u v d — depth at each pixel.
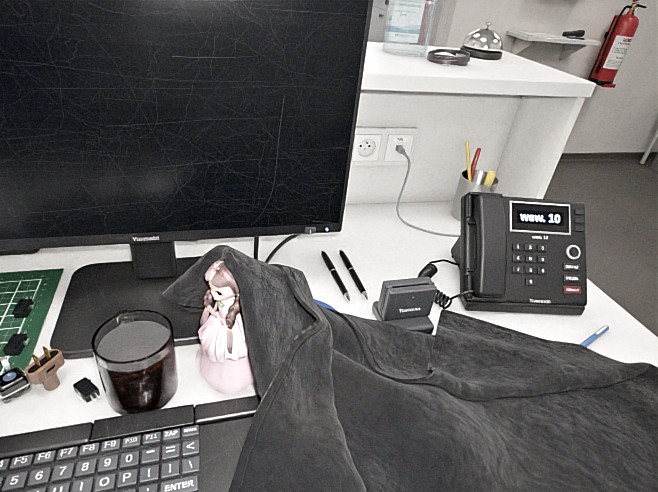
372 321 0.600
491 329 0.672
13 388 0.488
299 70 0.507
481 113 0.934
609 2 2.927
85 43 0.439
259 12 0.464
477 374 0.583
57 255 0.715
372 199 0.982
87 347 0.549
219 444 0.462
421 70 0.721
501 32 2.840
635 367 0.600
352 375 0.501
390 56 0.797
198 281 0.486
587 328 0.705
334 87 0.529
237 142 0.535
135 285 0.654
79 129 0.481
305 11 0.475
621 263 2.334
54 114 0.466
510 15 2.794
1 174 0.486
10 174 0.488
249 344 0.446
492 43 0.863
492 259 0.665
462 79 0.710
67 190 0.514
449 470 0.453
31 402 0.496
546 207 0.727
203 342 0.503
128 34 0.444
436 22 2.712
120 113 0.482
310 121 0.545
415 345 0.603
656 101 3.500
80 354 0.545
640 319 1.952
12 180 0.492
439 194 1.025
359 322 0.574
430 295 0.629
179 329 0.590
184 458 0.446
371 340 0.565
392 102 0.866
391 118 0.884
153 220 0.563
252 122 0.526
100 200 0.530
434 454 0.458
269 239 0.820
